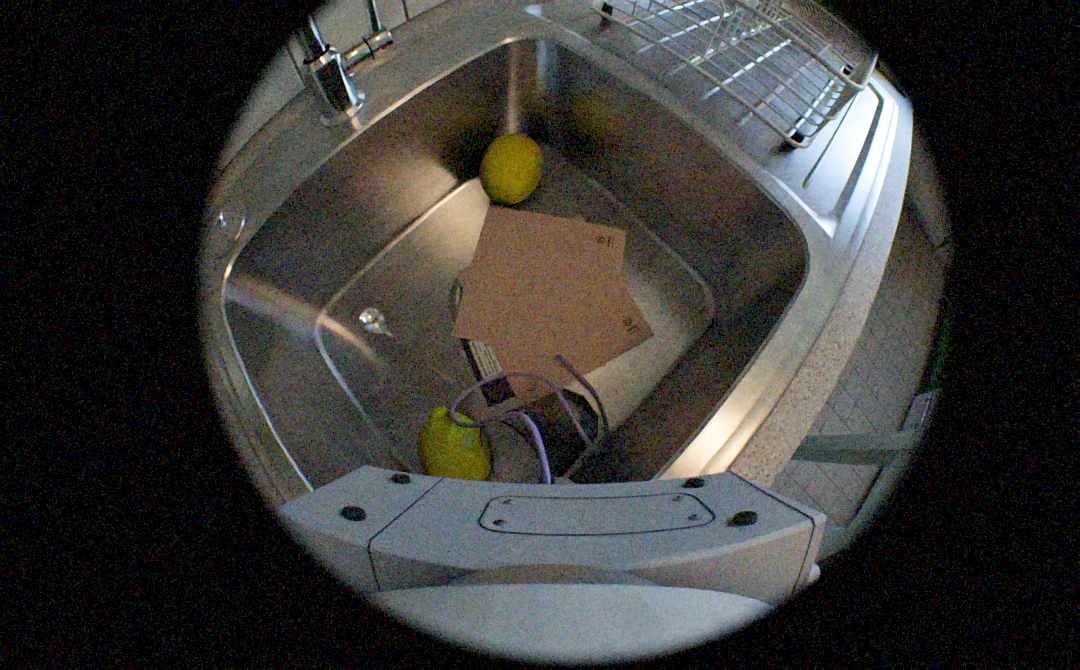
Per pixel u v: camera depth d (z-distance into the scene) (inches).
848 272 10.93
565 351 15.73
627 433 13.77
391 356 15.54
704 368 12.81
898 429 43.72
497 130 17.50
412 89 12.04
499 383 15.27
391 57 12.69
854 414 44.44
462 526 2.82
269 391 9.07
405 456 14.20
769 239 12.88
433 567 2.10
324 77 9.14
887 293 51.68
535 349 15.66
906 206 59.12
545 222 17.53
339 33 11.24
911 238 56.88
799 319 10.27
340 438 11.33
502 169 15.90
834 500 39.92
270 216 10.17
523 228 17.33
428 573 2.08
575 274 16.83
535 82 15.80
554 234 17.37
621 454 12.20
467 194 18.33
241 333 9.39
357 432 12.87
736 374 9.95
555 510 3.43
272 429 7.94
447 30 13.40
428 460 11.94
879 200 12.51
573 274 16.82
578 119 16.37
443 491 3.71
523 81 15.67
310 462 8.52
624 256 17.88
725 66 14.16
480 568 2.15
